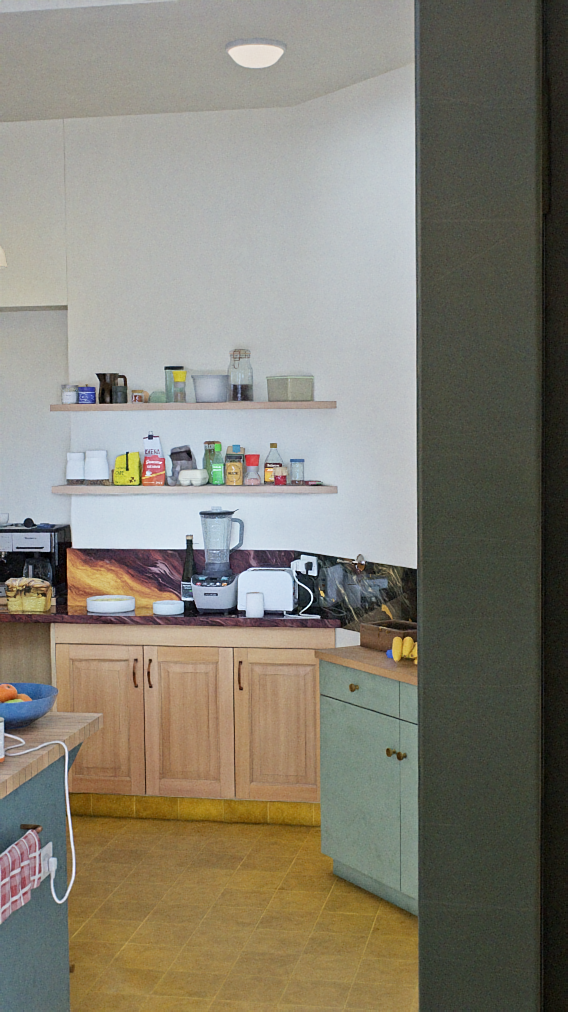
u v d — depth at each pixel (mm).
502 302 383
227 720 6132
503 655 390
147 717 6198
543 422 1031
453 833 396
